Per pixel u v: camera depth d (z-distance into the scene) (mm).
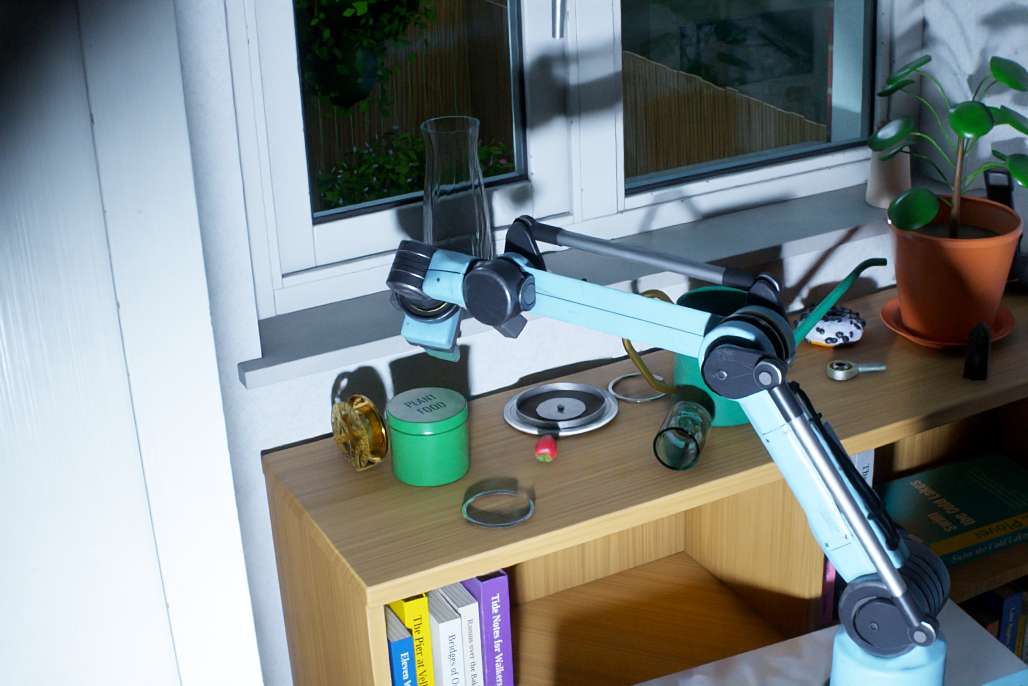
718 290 1750
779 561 1812
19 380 962
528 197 1894
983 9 1981
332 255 1798
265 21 1660
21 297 944
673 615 1886
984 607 2020
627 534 1967
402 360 1754
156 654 1079
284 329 1734
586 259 1891
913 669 1297
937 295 1834
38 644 1032
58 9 893
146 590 1057
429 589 1476
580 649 1830
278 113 1705
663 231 1970
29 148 914
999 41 2013
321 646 1652
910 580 1284
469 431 1726
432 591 1614
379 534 1532
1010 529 1982
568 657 1816
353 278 1803
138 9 909
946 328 1855
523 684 1771
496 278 1404
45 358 966
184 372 1007
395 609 1579
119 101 924
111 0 900
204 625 1081
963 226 1919
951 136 2077
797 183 2063
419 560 1485
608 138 1899
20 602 1015
